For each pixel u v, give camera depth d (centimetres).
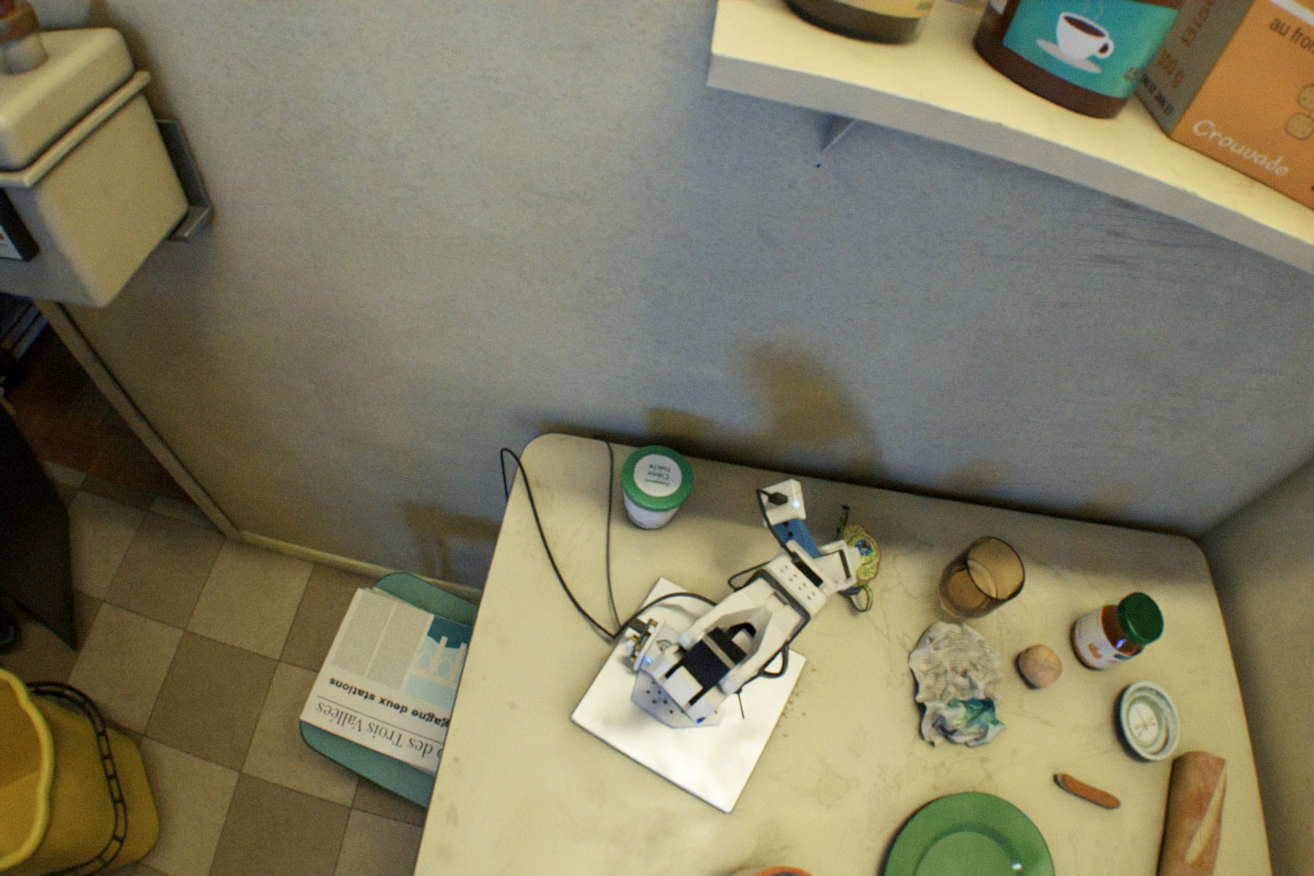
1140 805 56.8
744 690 61.7
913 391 66.6
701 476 77.6
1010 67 28.7
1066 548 76.4
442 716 82.4
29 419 149.1
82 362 85.3
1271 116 25.8
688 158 49.2
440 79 45.9
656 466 69.1
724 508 75.3
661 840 53.6
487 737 57.6
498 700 59.9
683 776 56.2
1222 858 52.5
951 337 59.7
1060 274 51.4
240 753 112.5
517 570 68.1
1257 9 22.2
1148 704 63.2
